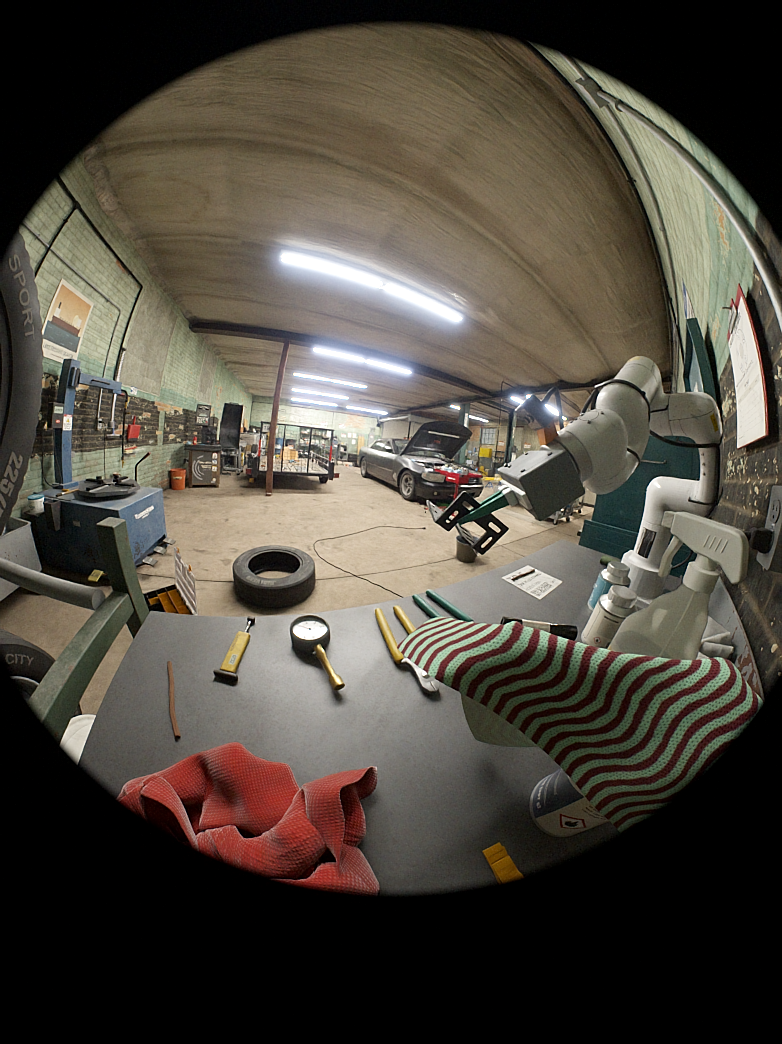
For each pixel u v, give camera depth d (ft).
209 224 3.344
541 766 0.211
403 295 7.613
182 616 0.648
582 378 11.952
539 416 0.797
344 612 1.033
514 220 3.448
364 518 11.204
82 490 2.190
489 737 0.314
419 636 0.436
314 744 0.326
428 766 0.285
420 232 4.544
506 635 0.305
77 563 1.846
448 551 8.200
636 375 0.727
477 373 16.292
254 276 6.282
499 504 0.865
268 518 9.052
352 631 0.899
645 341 5.782
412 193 3.365
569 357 9.833
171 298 6.280
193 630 0.606
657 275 2.890
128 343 4.542
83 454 3.220
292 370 20.261
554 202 2.476
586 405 0.948
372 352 14.962
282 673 0.576
